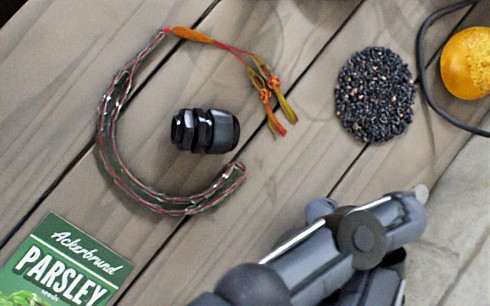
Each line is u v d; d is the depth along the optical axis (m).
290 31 0.362
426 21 0.405
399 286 0.108
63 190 0.312
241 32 0.346
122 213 0.329
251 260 0.373
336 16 0.376
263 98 0.353
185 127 0.304
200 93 0.340
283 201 0.378
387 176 0.416
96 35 0.308
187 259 0.352
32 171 0.303
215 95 0.345
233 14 0.342
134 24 0.316
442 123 0.433
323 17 0.371
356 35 0.385
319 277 0.089
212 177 0.352
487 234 0.362
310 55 0.371
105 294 0.329
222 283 0.086
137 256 0.337
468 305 0.332
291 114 0.367
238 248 0.368
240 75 0.350
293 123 0.373
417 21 0.407
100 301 0.328
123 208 0.329
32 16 0.292
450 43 0.409
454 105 0.436
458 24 0.431
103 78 0.313
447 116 0.413
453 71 0.405
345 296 0.100
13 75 0.292
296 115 0.373
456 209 0.405
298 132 0.375
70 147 0.310
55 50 0.299
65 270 0.316
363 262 0.094
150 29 0.321
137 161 0.328
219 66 0.343
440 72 0.425
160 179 0.336
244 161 0.360
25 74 0.294
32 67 0.295
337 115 0.388
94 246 0.322
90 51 0.307
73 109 0.308
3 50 0.288
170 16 0.325
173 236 0.347
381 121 0.395
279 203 0.377
